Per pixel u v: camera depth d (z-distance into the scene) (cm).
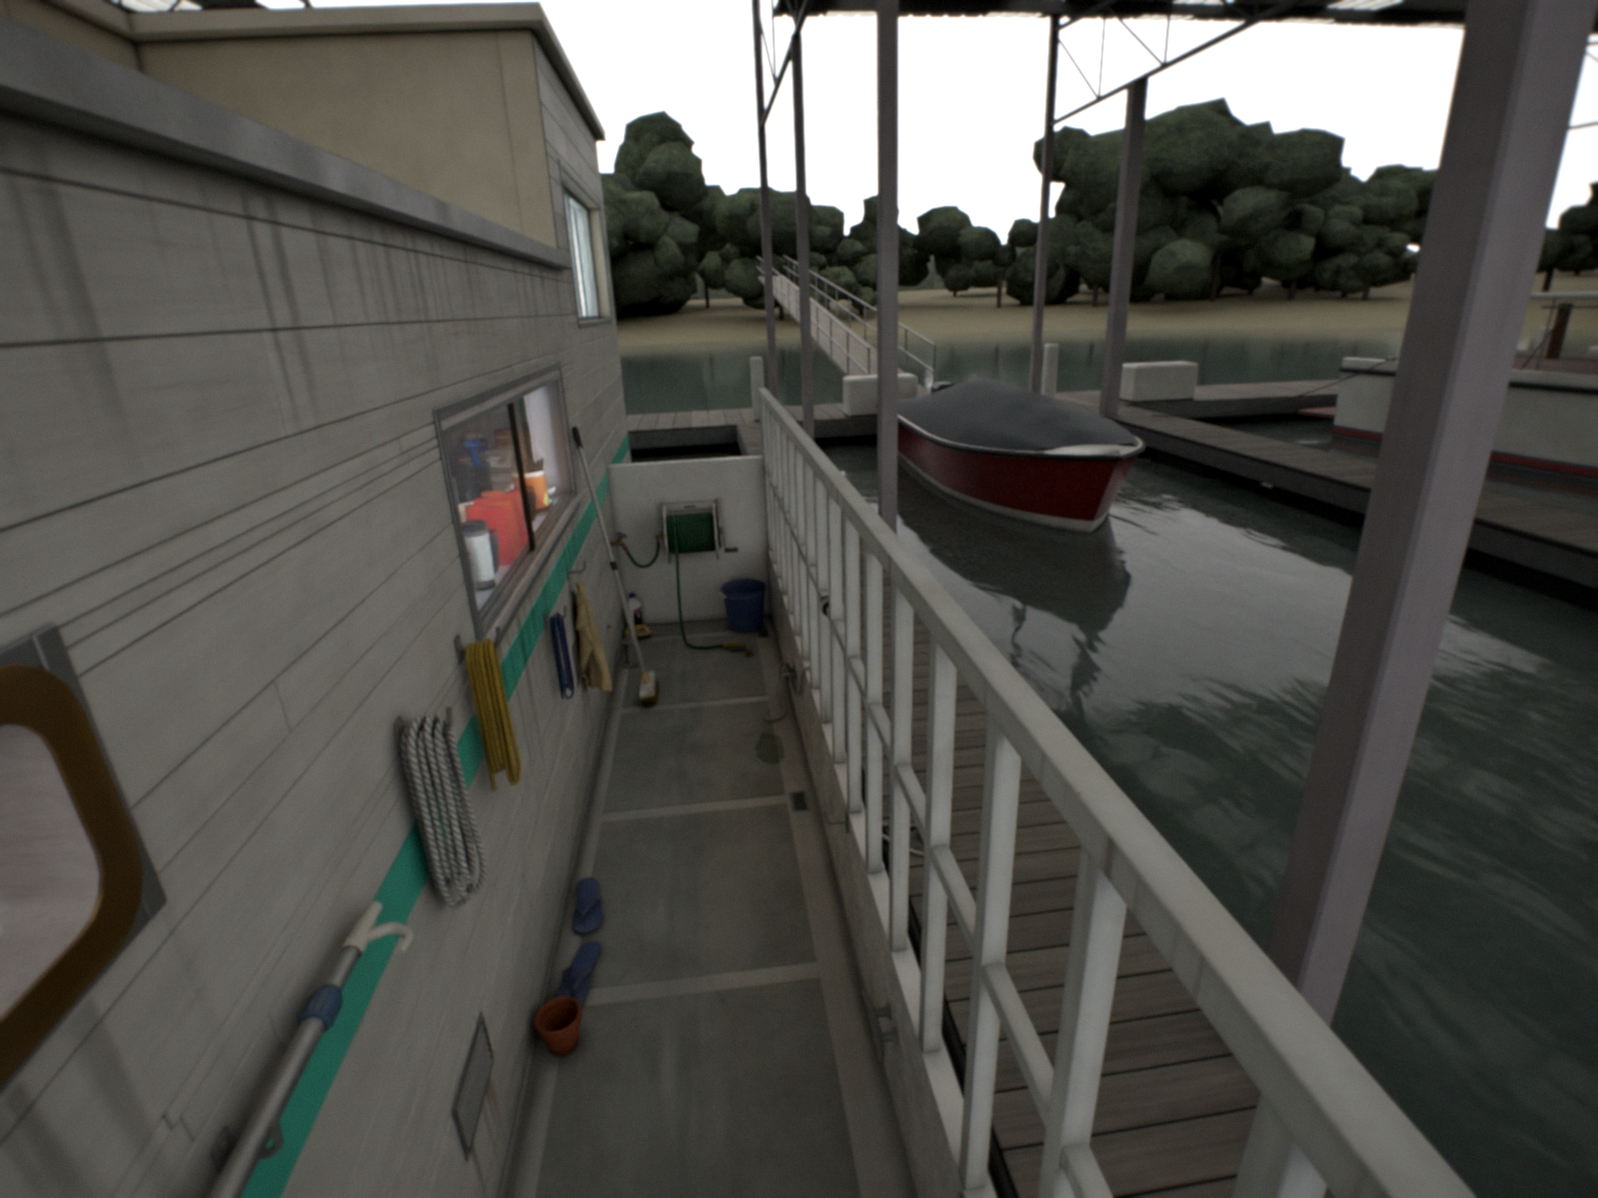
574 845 277.6
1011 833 101.9
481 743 182.5
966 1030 206.1
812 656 293.1
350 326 129.7
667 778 324.2
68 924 66.4
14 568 62.5
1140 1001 212.0
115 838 70.2
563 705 278.9
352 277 131.1
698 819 297.3
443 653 162.1
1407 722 154.2
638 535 464.2
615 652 426.9
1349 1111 43.7
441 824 153.2
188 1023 78.1
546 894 231.9
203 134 83.8
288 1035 95.4
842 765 247.9
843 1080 194.1
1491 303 125.9
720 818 297.4
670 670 421.3
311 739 107.3
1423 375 135.1
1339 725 160.7
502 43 310.8
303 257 114.7
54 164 69.0
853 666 201.5
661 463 451.2
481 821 177.7
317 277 118.7
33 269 66.1
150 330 80.8
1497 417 133.3
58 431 68.0
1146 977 219.4
